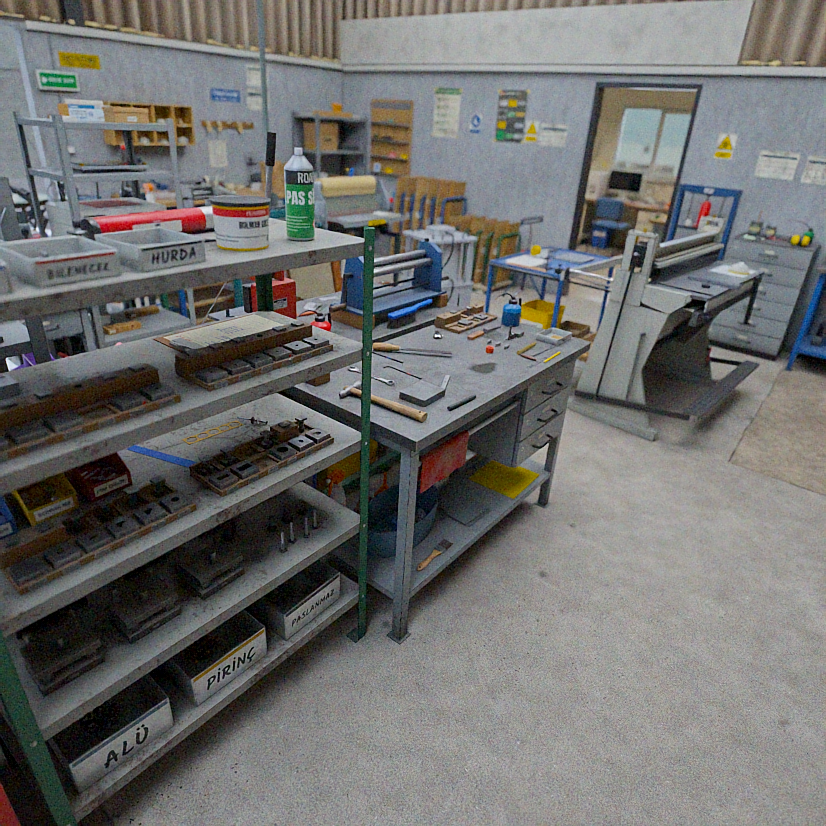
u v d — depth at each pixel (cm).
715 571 248.2
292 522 168.2
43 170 295.9
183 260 110.4
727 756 173.3
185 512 131.4
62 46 489.9
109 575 116.0
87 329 294.1
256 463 151.4
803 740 179.2
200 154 617.7
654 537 266.9
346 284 239.2
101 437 106.2
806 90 451.9
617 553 255.2
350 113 709.4
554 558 249.9
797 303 480.7
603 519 277.1
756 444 355.0
